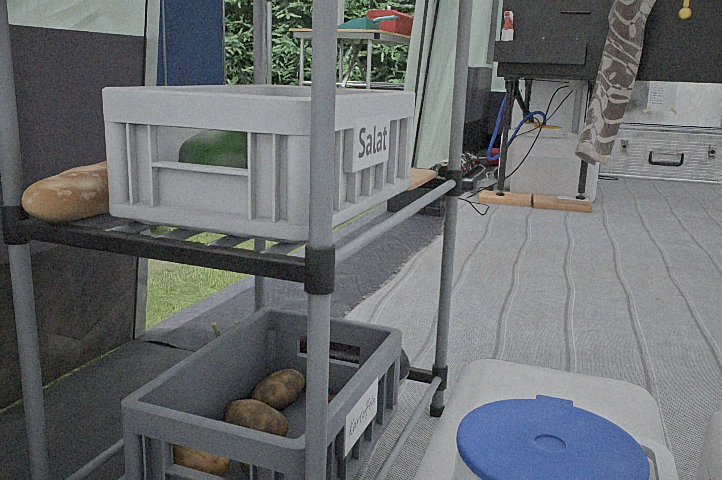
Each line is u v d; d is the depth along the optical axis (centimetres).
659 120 379.6
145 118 54.7
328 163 47.4
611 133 241.6
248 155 52.1
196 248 52.9
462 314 142.0
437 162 333.4
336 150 56.6
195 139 59.0
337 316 138.7
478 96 396.0
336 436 66.7
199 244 53.6
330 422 62.0
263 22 96.2
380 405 79.1
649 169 344.6
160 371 111.2
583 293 158.9
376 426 79.2
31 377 63.4
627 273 176.6
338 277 164.3
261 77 97.8
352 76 659.1
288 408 84.5
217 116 52.2
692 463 89.8
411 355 120.8
